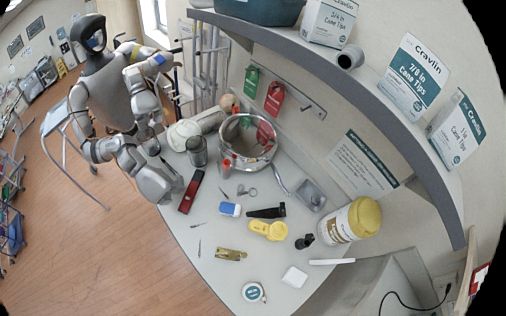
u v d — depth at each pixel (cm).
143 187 36.9
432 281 17.7
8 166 103.2
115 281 87.2
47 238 84.6
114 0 91.3
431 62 8.3
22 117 170.9
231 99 65.0
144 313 78.2
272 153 50.9
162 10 125.6
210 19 29.0
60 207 106.7
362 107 16.6
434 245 19.8
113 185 129.9
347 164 42.6
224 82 73.1
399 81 14.6
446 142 11.0
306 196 53.3
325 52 22.1
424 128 16.1
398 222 32.2
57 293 57.4
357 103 16.9
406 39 10.1
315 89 39.9
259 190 53.8
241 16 26.8
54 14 115.4
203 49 71.7
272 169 57.4
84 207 113.7
